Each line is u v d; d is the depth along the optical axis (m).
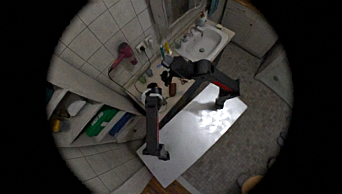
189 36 1.190
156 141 0.485
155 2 0.653
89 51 0.606
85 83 0.532
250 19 1.456
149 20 0.799
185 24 1.189
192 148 0.854
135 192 0.664
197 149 0.847
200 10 1.218
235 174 1.437
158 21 0.809
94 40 0.589
